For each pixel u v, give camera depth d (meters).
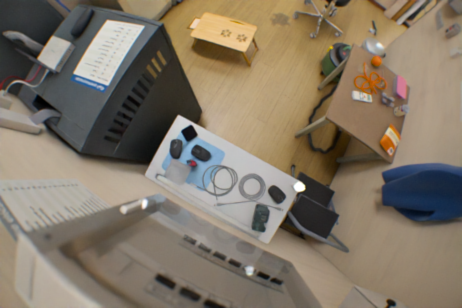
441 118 0.725
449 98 0.679
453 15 0.630
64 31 0.605
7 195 0.204
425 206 0.608
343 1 1.349
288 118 1.843
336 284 0.723
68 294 0.102
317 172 1.804
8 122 0.364
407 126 1.031
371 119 1.082
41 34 0.596
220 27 1.602
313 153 1.818
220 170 0.948
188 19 1.934
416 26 1.126
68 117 0.573
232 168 0.949
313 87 1.869
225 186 0.943
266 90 1.864
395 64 1.412
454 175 0.444
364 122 1.080
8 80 0.545
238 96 1.859
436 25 0.824
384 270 0.712
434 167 0.600
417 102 0.983
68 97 0.579
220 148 0.956
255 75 1.876
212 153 0.951
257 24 1.927
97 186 0.507
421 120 0.902
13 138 0.360
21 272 0.102
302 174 1.564
